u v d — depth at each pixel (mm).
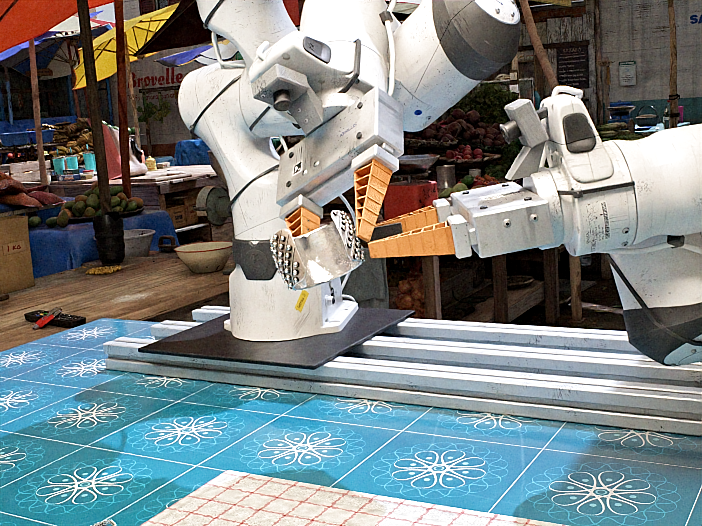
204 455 990
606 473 868
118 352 1334
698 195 703
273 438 1026
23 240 2511
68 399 1222
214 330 1352
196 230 6869
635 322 781
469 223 710
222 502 859
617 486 839
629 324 791
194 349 1253
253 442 1018
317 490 871
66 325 1998
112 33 10332
